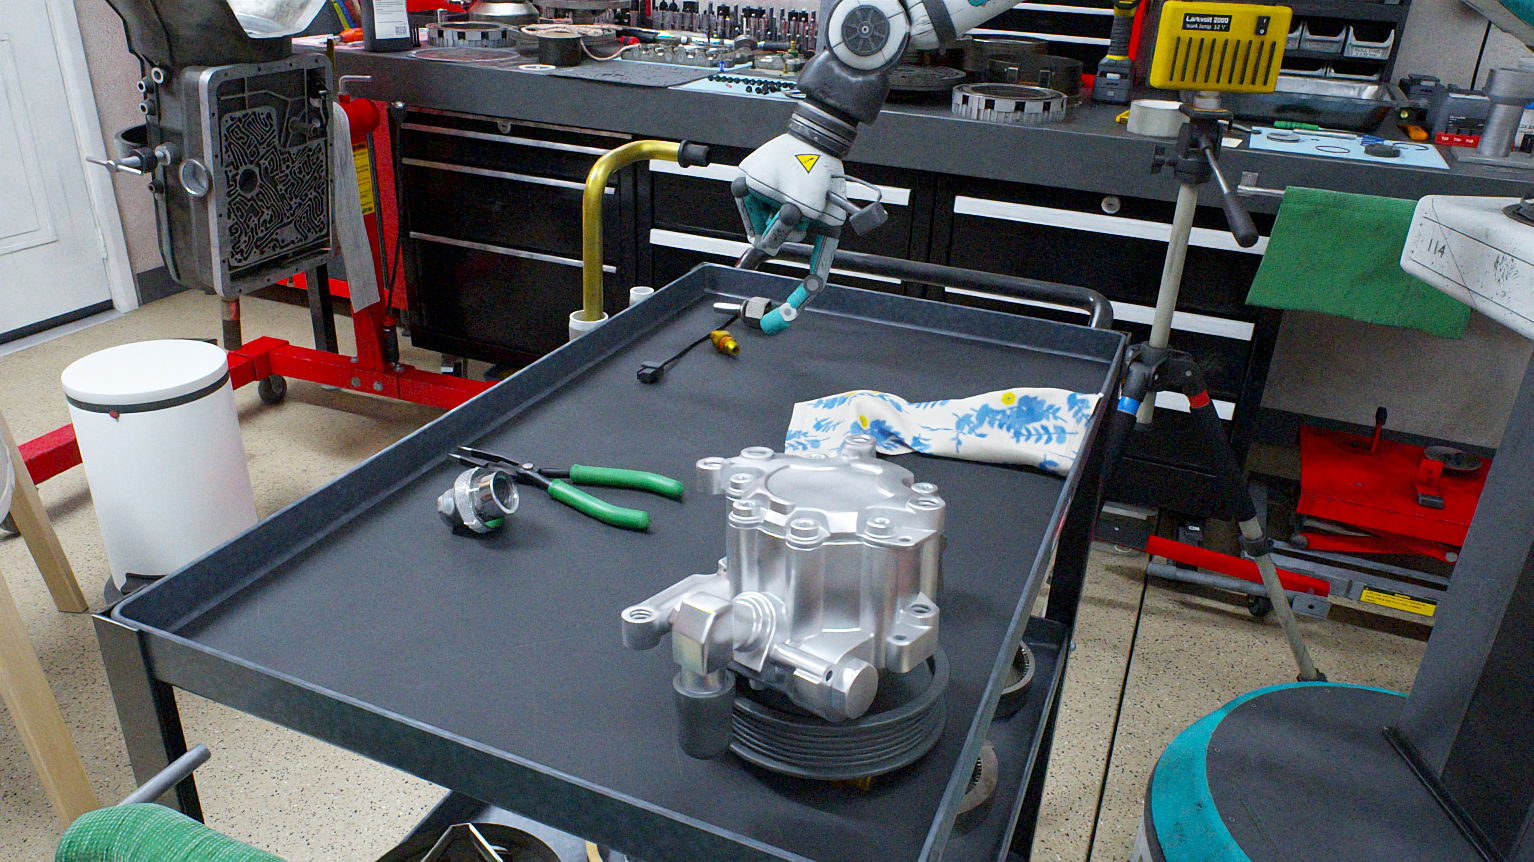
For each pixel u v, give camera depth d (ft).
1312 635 6.891
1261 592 6.676
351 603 2.113
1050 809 5.453
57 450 7.370
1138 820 5.411
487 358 8.848
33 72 9.863
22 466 5.992
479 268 8.558
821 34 8.442
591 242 3.238
